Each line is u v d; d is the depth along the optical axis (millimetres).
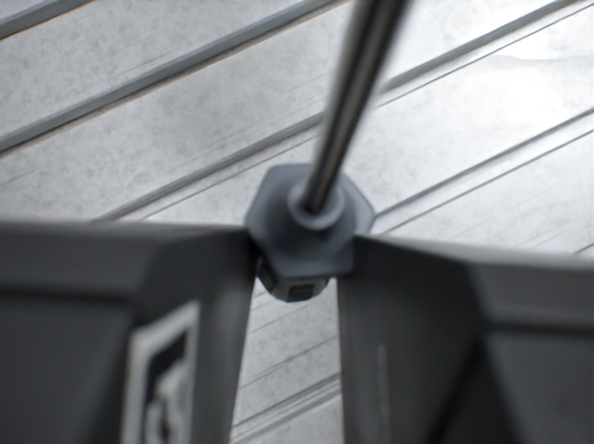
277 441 202
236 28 231
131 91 235
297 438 202
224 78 227
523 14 231
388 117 224
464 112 224
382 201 218
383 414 53
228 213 217
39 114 224
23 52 229
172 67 232
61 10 242
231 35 231
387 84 228
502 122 223
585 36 229
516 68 227
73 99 225
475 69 227
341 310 102
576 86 225
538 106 224
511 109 224
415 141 222
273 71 227
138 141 222
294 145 234
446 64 240
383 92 238
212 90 226
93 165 221
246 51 229
